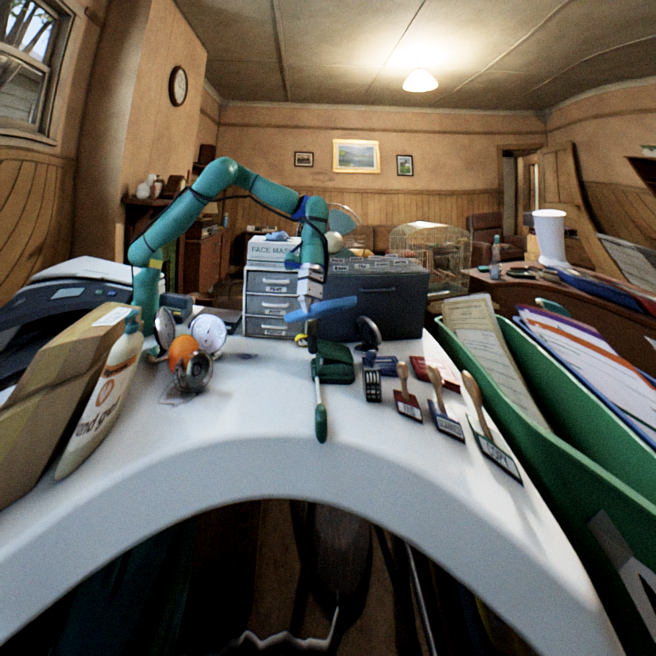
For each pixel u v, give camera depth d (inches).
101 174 78.42
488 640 55.55
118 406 28.58
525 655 44.17
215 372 31.58
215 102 215.30
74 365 29.50
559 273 63.89
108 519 26.13
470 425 29.12
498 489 27.41
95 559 25.95
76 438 27.81
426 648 53.34
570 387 38.79
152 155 97.02
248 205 208.00
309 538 54.35
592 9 96.45
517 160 261.44
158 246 40.26
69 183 74.51
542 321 46.06
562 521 31.62
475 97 198.90
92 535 26.10
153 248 40.19
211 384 30.10
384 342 39.64
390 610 53.74
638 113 157.62
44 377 29.61
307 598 52.97
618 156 164.20
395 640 52.88
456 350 39.11
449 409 29.21
